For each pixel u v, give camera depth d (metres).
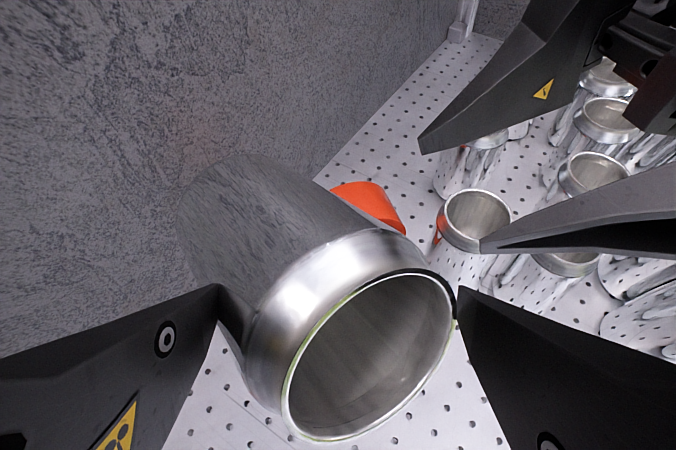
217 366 0.364
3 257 0.217
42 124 0.200
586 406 0.060
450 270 0.345
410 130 0.546
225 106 0.308
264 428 0.331
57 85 0.197
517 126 0.500
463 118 0.139
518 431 0.078
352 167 0.509
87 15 0.196
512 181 0.484
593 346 0.065
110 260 0.280
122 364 0.066
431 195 0.476
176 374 0.085
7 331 0.242
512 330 0.080
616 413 0.055
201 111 0.289
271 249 0.098
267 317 0.088
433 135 0.141
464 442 0.318
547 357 0.069
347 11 0.387
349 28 0.405
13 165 0.199
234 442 0.325
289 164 0.432
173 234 0.326
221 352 0.371
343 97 0.466
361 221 0.103
